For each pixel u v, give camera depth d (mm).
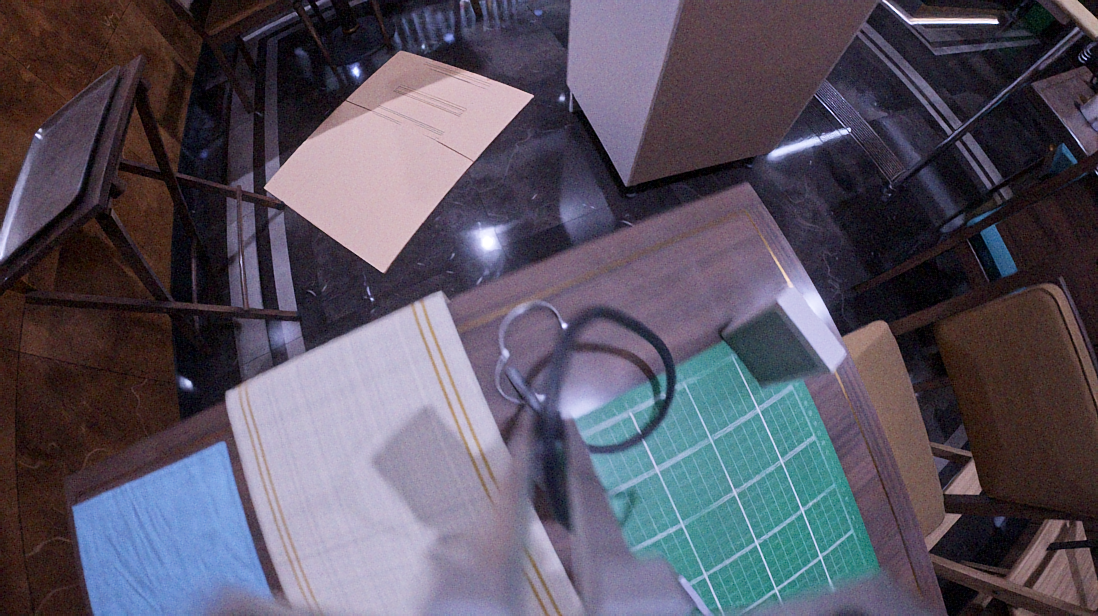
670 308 314
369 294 1124
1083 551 366
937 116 1405
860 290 1079
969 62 1633
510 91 1351
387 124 1324
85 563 230
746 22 596
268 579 245
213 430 284
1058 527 395
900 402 533
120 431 672
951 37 1725
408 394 295
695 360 297
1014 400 345
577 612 241
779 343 237
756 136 1029
